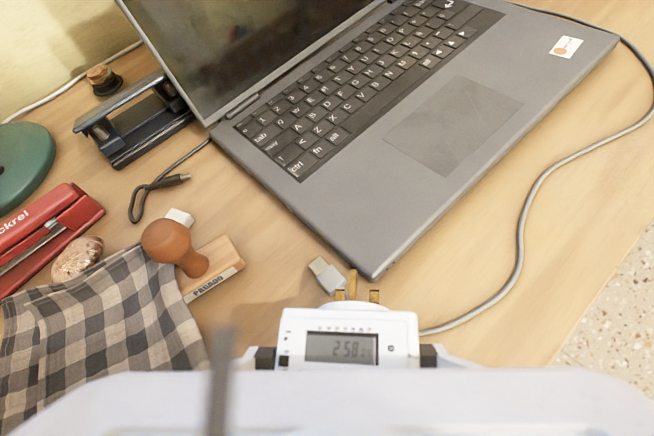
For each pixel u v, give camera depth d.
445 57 0.359
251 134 0.349
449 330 0.239
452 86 0.336
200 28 0.320
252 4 0.337
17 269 0.323
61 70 0.489
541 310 0.236
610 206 0.264
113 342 0.275
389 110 0.335
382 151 0.310
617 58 0.339
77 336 0.283
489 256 0.261
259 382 0.135
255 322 0.266
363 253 0.263
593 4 0.386
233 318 0.271
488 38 0.363
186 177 0.349
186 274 0.270
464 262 0.262
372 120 0.332
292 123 0.348
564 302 0.236
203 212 0.330
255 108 0.370
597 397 0.117
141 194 0.356
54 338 0.286
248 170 0.331
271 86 0.385
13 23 0.431
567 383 0.126
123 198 0.358
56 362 0.275
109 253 0.324
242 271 0.290
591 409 0.111
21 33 0.441
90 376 0.264
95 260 0.290
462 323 0.240
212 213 0.327
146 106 0.402
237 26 0.337
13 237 0.300
